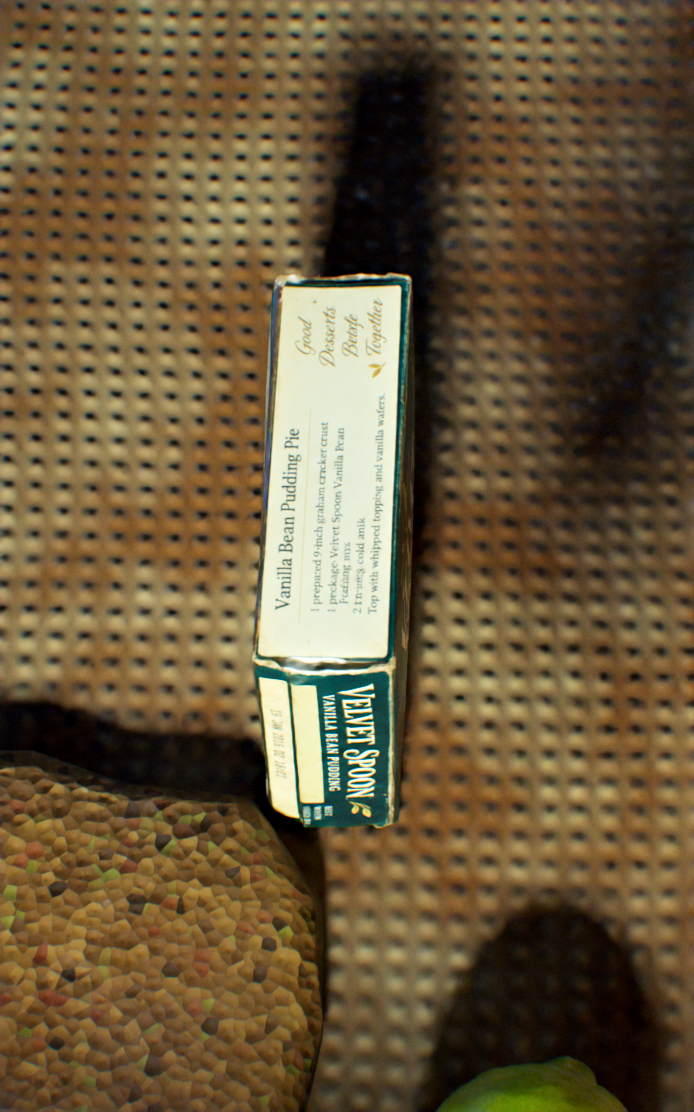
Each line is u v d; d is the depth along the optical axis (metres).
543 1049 0.671
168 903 0.666
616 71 0.818
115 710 0.715
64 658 0.722
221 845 0.673
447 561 0.737
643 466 0.751
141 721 0.713
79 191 0.796
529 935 0.685
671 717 0.714
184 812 0.677
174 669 0.721
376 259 0.784
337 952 0.683
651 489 0.748
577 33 0.825
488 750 0.710
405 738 0.711
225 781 0.705
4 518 0.743
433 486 0.748
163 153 0.803
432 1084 0.666
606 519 0.743
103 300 0.777
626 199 0.795
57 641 0.725
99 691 0.718
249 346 0.770
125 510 0.744
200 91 0.814
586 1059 0.670
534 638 0.726
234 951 0.660
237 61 0.819
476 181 0.798
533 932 0.686
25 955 0.659
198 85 0.815
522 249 0.786
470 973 0.680
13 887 0.668
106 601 0.731
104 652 0.723
